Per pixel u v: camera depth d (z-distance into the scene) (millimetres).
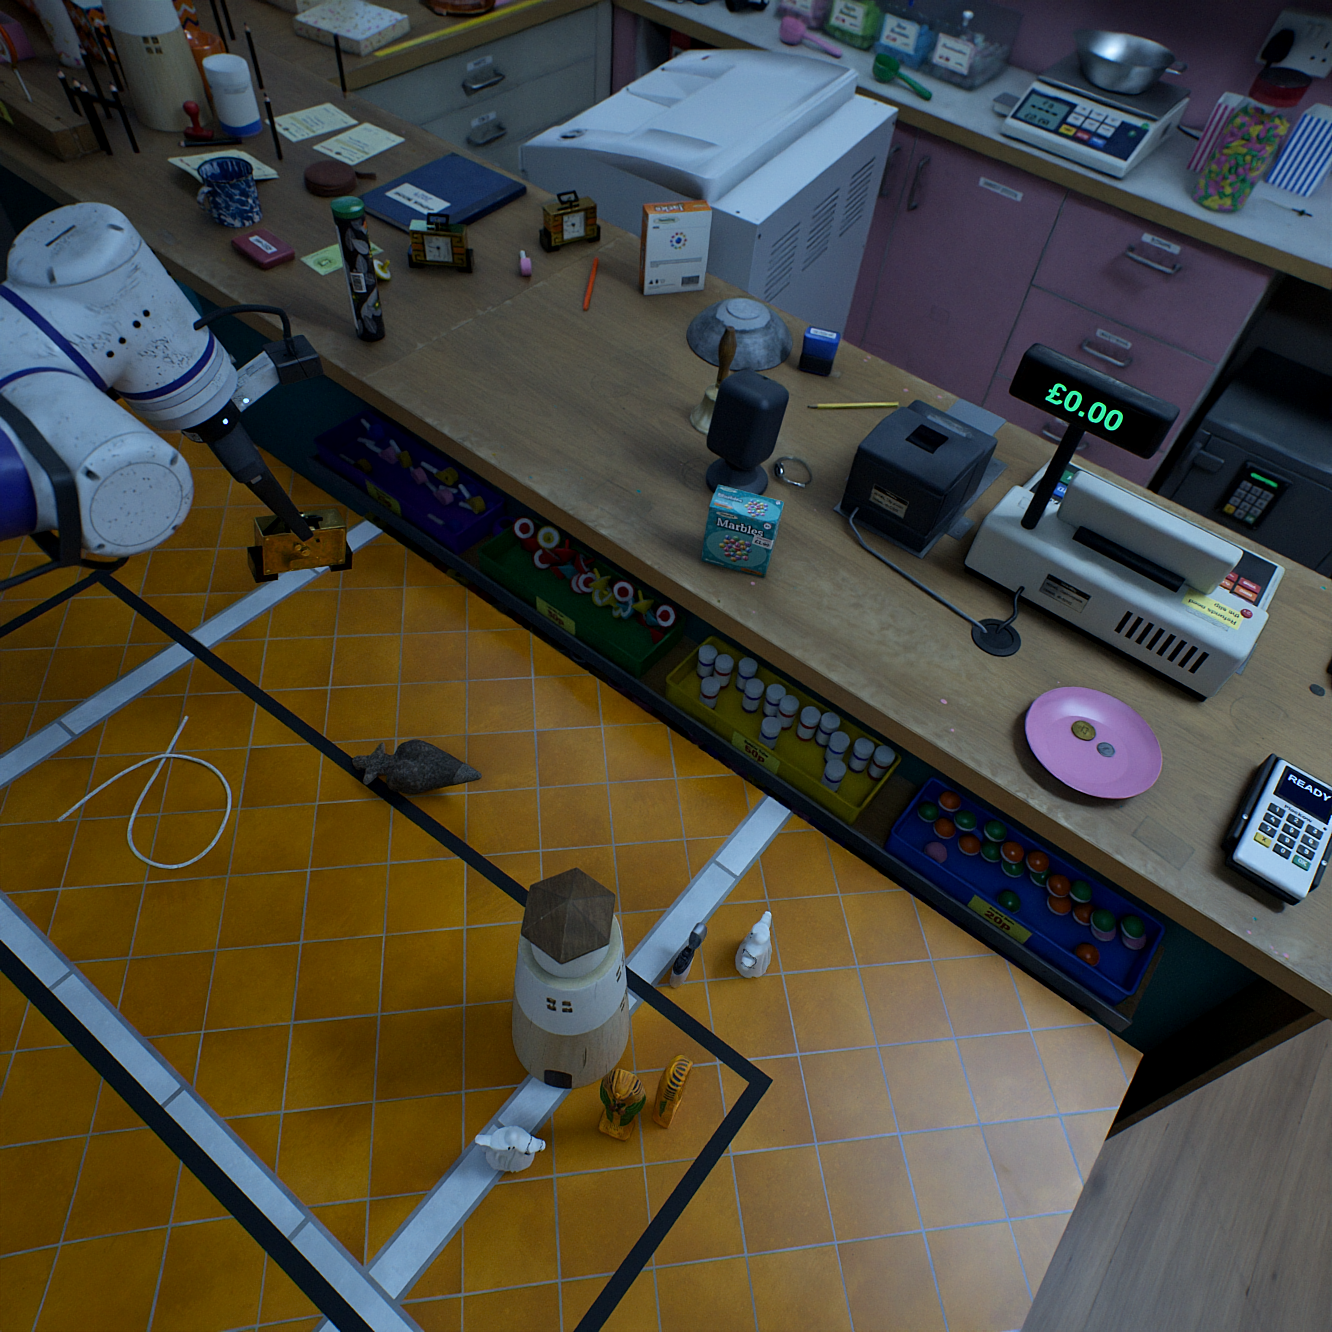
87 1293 956
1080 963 1273
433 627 1490
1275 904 1077
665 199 1864
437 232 1647
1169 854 1104
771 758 1443
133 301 804
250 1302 958
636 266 1763
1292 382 2462
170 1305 953
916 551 1368
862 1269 1017
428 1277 981
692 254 1674
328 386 1881
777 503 1261
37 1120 1039
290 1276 972
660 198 1868
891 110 2140
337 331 1570
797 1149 1082
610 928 889
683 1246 1016
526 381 1534
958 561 1367
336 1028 1120
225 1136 1043
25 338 770
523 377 1540
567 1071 1058
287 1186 1019
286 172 1858
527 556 1699
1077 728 1195
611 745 1385
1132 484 1500
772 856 1298
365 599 1512
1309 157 2142
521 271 1708
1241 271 2113
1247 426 2333
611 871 1265
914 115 2330
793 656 1237
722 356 1414
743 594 1295
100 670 1391
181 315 848
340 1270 979
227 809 1271
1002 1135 1109
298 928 1187
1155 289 2240
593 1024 982
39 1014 1103
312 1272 976
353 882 1228
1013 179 2290
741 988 1186
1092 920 1315
